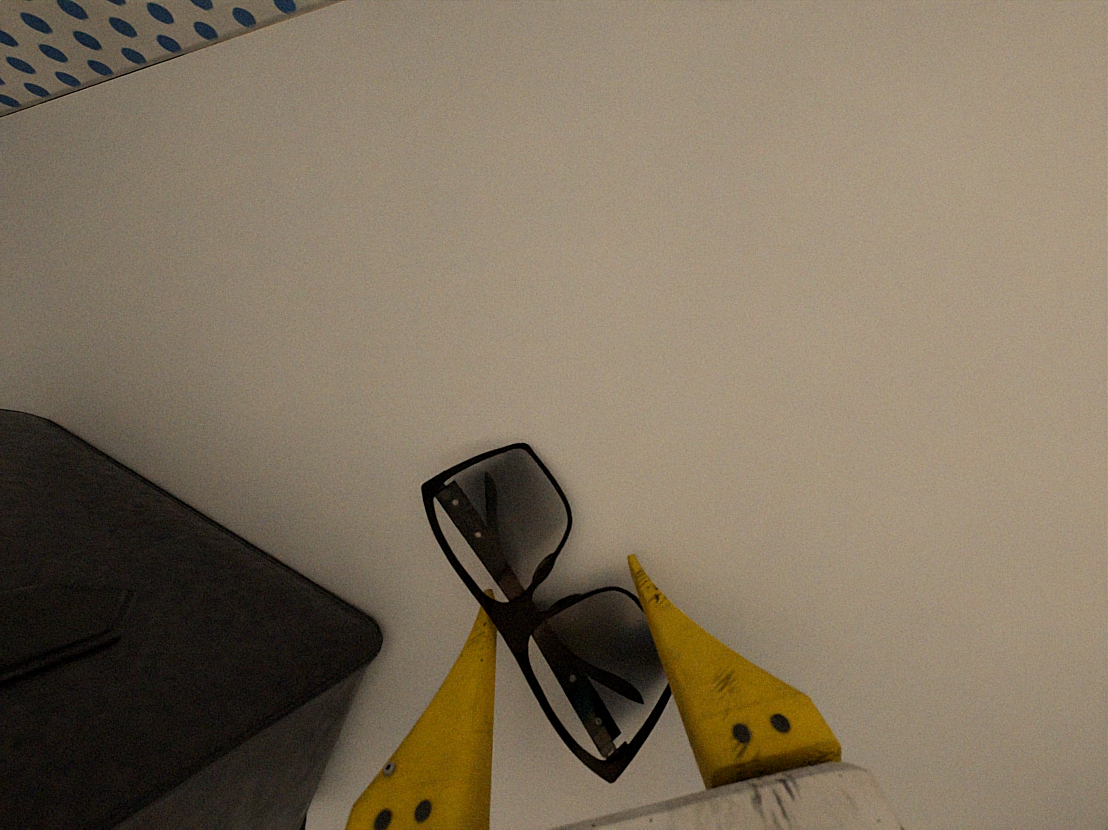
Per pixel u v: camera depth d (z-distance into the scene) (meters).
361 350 0.242
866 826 0.084
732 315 0.200
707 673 0.126
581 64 0.233
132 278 0.289
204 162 0.287
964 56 0.192
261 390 0.254
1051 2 0.187
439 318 0.234
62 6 0.268
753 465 0.191
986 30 0.191
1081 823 0.153
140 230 0.293
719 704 0.117
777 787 0.092
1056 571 0.163
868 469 0.181
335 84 0.270
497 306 0.227
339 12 0.277
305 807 0.190
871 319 0.187
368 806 0.112
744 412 0.194
